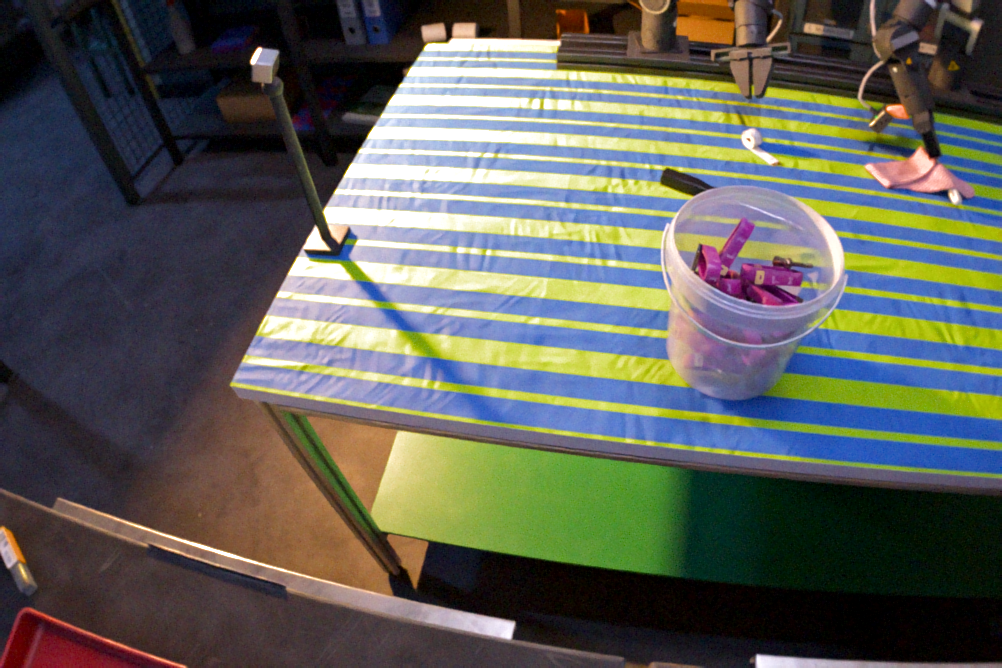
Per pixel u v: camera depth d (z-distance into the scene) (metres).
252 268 2.242
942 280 0.858
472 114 1.196
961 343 0.784
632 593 1.446
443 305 0.890
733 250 0.734
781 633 1.346
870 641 1.302
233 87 2.582
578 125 1.147
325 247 0.968
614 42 1.277
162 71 2.365
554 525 1.335
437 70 1.323
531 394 0.789
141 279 2.264
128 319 2.135
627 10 2.290
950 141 1.081
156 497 1.677
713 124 1.130
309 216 2.400
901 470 0.680
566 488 1.387
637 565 1.264
